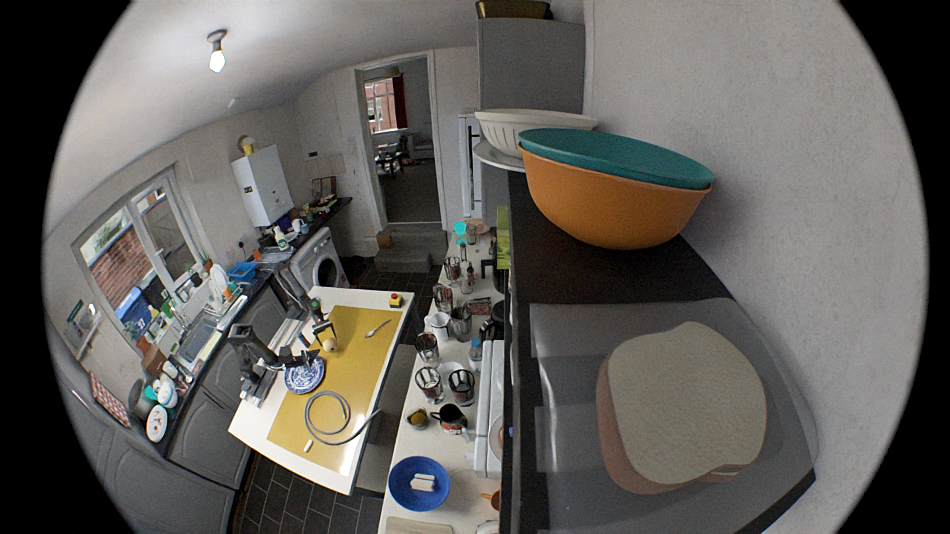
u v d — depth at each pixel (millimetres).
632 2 243
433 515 545
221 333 1066
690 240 266
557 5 680
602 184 176
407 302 1504
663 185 158
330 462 717
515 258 246
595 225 207
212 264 1373
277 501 863
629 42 312
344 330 1312
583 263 237
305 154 2445
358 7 632
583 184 187
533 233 284
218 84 723
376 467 1133
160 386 539
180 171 902
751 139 137
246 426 732
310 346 1200
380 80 5461
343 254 3340
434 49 1806
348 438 813
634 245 212
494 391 695
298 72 1403
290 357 932
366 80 5367
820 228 74
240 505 679
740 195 170
